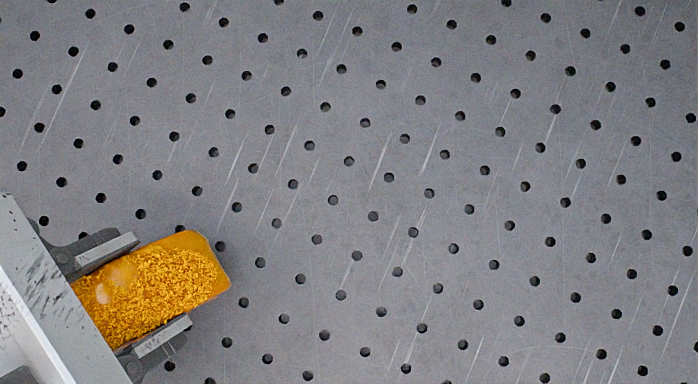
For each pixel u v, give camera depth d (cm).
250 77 48.1
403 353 45.5
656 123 46.6
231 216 46.2
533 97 46.7
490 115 46.7
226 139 46.6
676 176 46.3
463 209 46.2
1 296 23.3
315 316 45.7
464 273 45.9
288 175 46.4
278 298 45.8
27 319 23.3
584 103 46.7
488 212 46.2
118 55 47.0
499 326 45.6
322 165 46.4
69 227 46.1
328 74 46.9
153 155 46.5
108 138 46.6
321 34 47.1
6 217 24.8
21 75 48.1
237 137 46.6
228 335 45.6
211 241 46.0
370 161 46.4
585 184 46.3
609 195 46.2
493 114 46.7
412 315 45.7
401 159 46.4
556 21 47.1
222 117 46.7
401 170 46.4
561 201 47.4
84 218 46.2
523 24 47.1
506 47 47.0
